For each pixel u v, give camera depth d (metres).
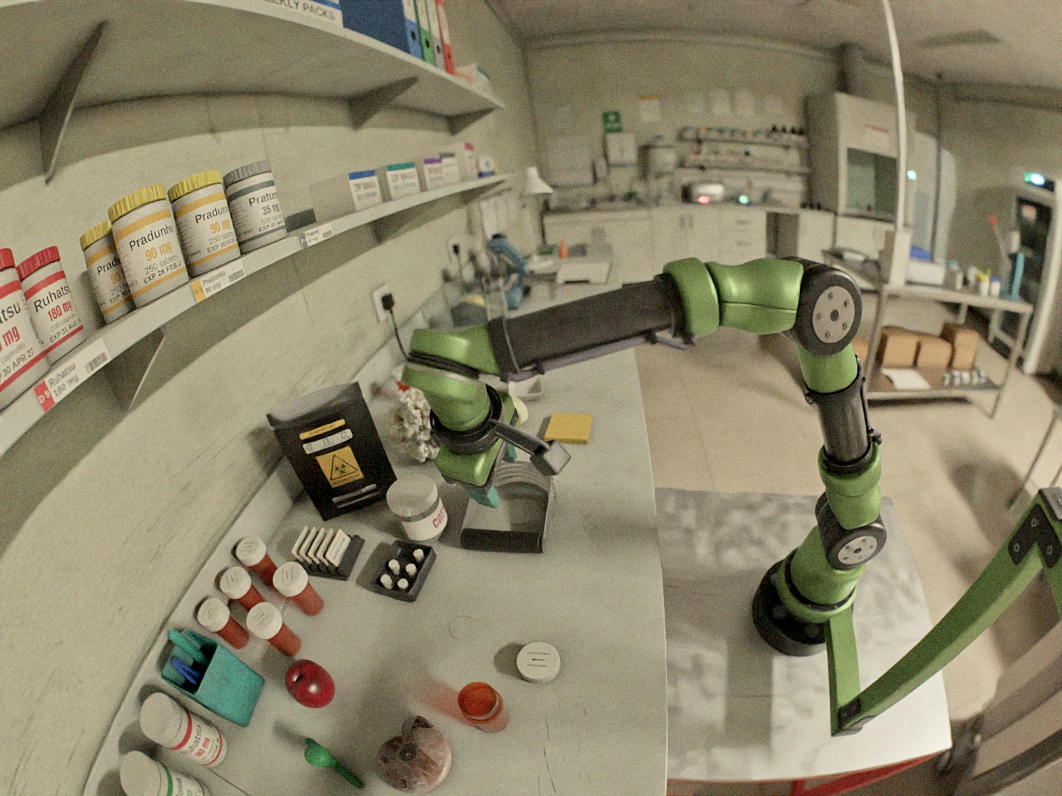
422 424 0.670
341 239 0.855
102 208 0.286
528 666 0.391
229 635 0.444
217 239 0.318
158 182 0.368
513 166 2.738
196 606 0.427
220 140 0.463
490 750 0.325
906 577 0.493
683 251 3.772
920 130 2.667
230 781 0.259
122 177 0.304
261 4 0.248
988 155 1.876
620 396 0.837
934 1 0.735
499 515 0.612
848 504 0.361
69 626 0.221
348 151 0.839
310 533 0.564
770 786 0.695
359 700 0.377
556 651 0.402
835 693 0.335
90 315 0.300
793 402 2.177
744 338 2.941
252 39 0.307
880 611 0.466
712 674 0.481
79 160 0.227
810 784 0.650
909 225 2.902
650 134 3.678
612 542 0.540
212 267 0.324
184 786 0.207
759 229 3.482
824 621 0.428
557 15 2.643
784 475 1.724
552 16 2.662
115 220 0.212
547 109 3.689
